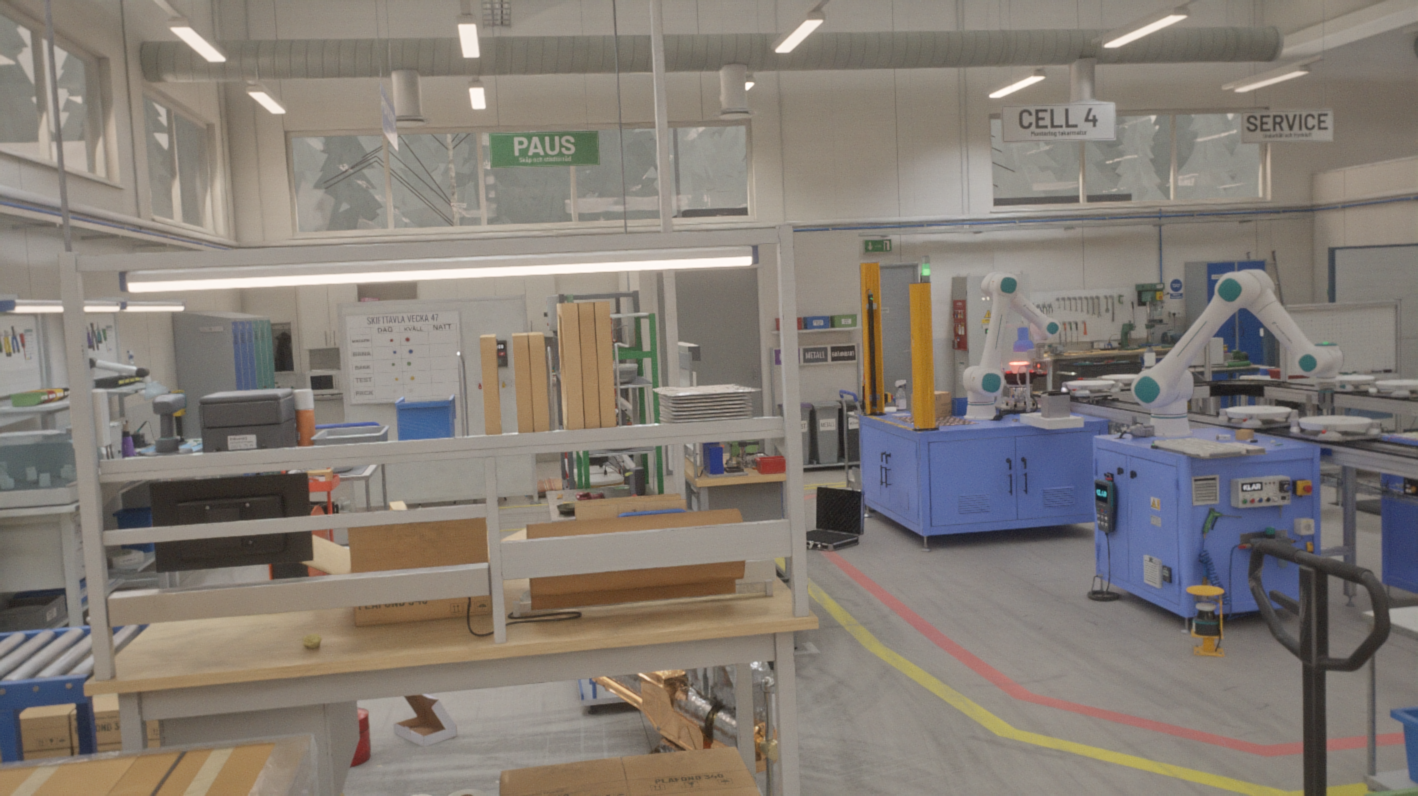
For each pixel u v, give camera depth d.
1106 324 15.047
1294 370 9.868
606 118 13.947
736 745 4.075
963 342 14.472
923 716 4.973
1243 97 15.188
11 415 6.671
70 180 8.344
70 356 2.939
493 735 4.991
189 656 3.182
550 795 3.555
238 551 3.129
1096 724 4.792
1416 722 3.583
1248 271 6.209
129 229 9.385
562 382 3.530
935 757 4.534
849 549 8.252
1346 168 14.766
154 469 3.027
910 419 8.778
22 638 3.510
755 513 6.107
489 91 13.717
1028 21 14.673
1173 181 15.213
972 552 7.978
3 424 6.668
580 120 13.902
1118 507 6.523
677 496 5.681
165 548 3.126
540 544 3.161
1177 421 6.578
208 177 12.681
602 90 13.918
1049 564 7.537
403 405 3.195
